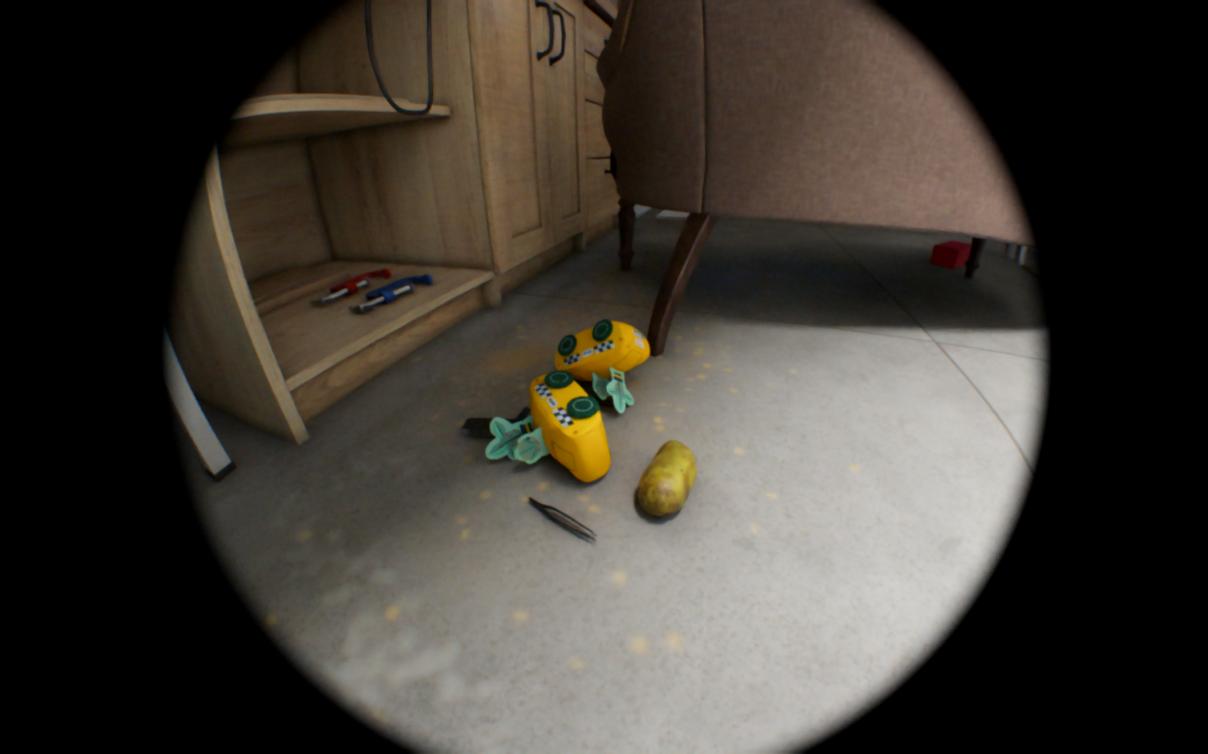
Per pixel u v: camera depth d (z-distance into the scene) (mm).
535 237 1064
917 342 790
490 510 422
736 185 646
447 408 592
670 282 707
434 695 257
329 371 584
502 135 853
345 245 1034
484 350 765
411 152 844
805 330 843
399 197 909
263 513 398
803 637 295
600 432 424
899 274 1266
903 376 666
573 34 1094
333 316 676
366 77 789
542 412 452
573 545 384
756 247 1570
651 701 259
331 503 421
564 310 953
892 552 360
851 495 431
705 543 385
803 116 554
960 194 582
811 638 294
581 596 337
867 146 559
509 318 910
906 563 347
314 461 481
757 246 1587
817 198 615
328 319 664
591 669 281
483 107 758
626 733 240
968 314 945
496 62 767
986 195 578
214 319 442
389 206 930
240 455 481
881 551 362
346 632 293
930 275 1272
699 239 695
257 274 864
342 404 599
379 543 378
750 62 532
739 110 580
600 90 1356
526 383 656
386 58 756
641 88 661
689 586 344
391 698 250
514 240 962
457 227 898
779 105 555
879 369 689
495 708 253
